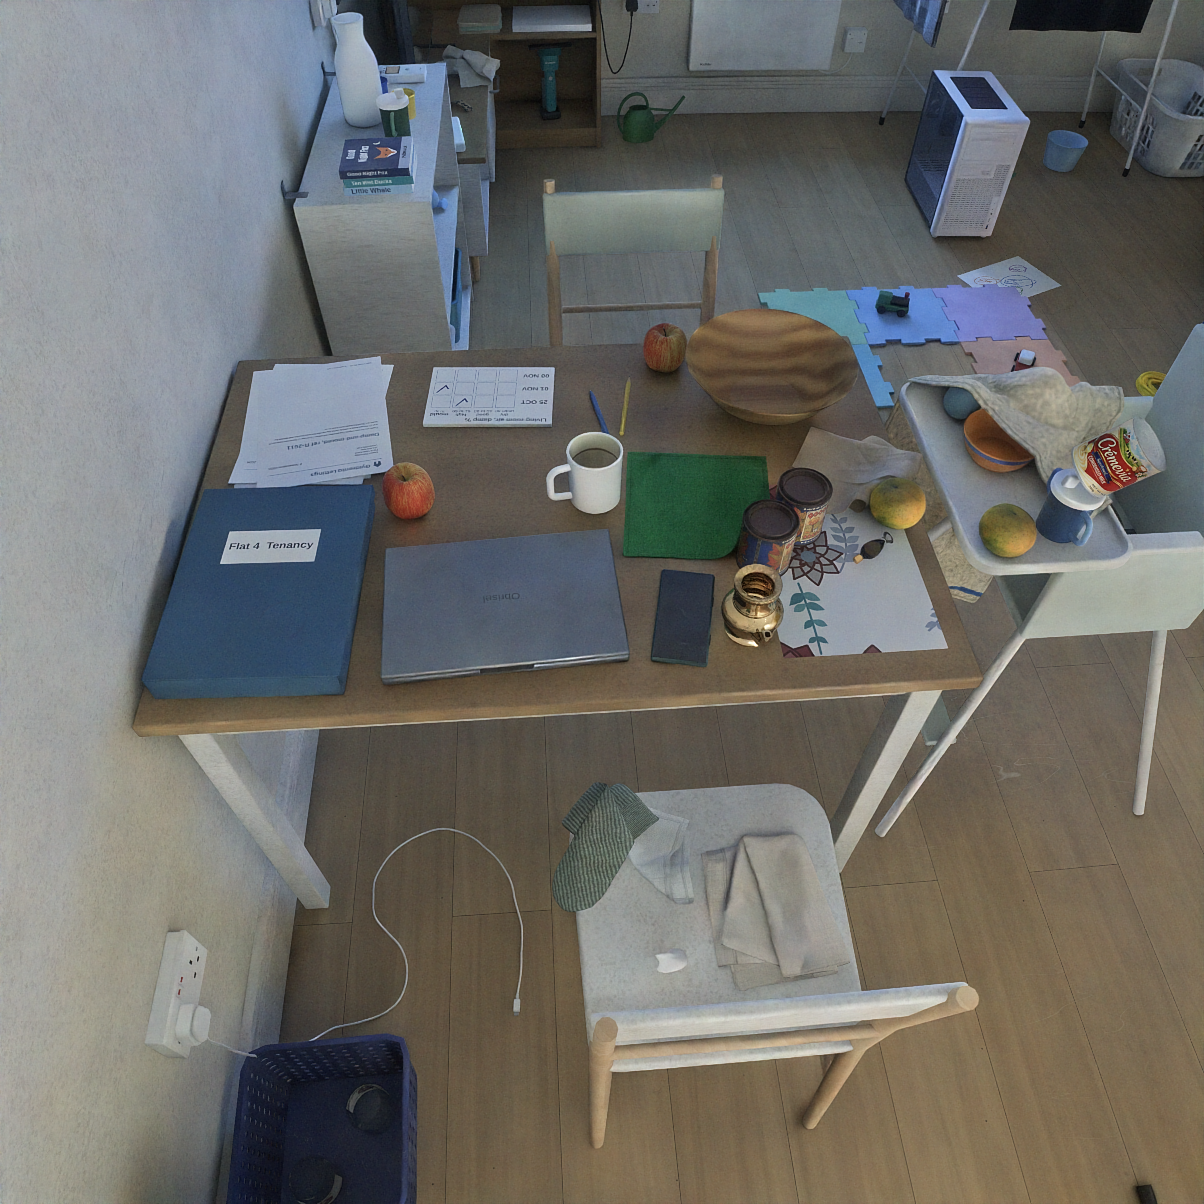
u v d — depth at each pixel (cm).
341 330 216.7
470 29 330.0
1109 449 117.9
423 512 133.1
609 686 116.2
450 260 239.9
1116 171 361.3
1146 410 153.9
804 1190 143.1
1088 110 396.7
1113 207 342.4
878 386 269.5
